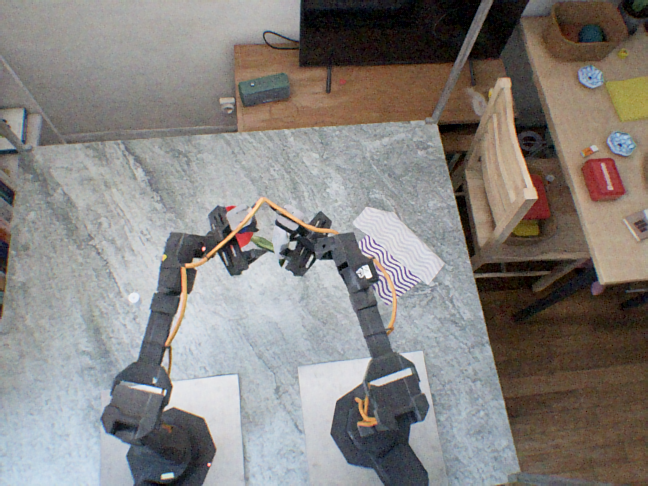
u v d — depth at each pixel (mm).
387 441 1247
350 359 1404
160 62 1924
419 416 925
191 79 2032
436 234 1566
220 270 1469
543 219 1779
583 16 1879
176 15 1727
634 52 1895
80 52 1829
